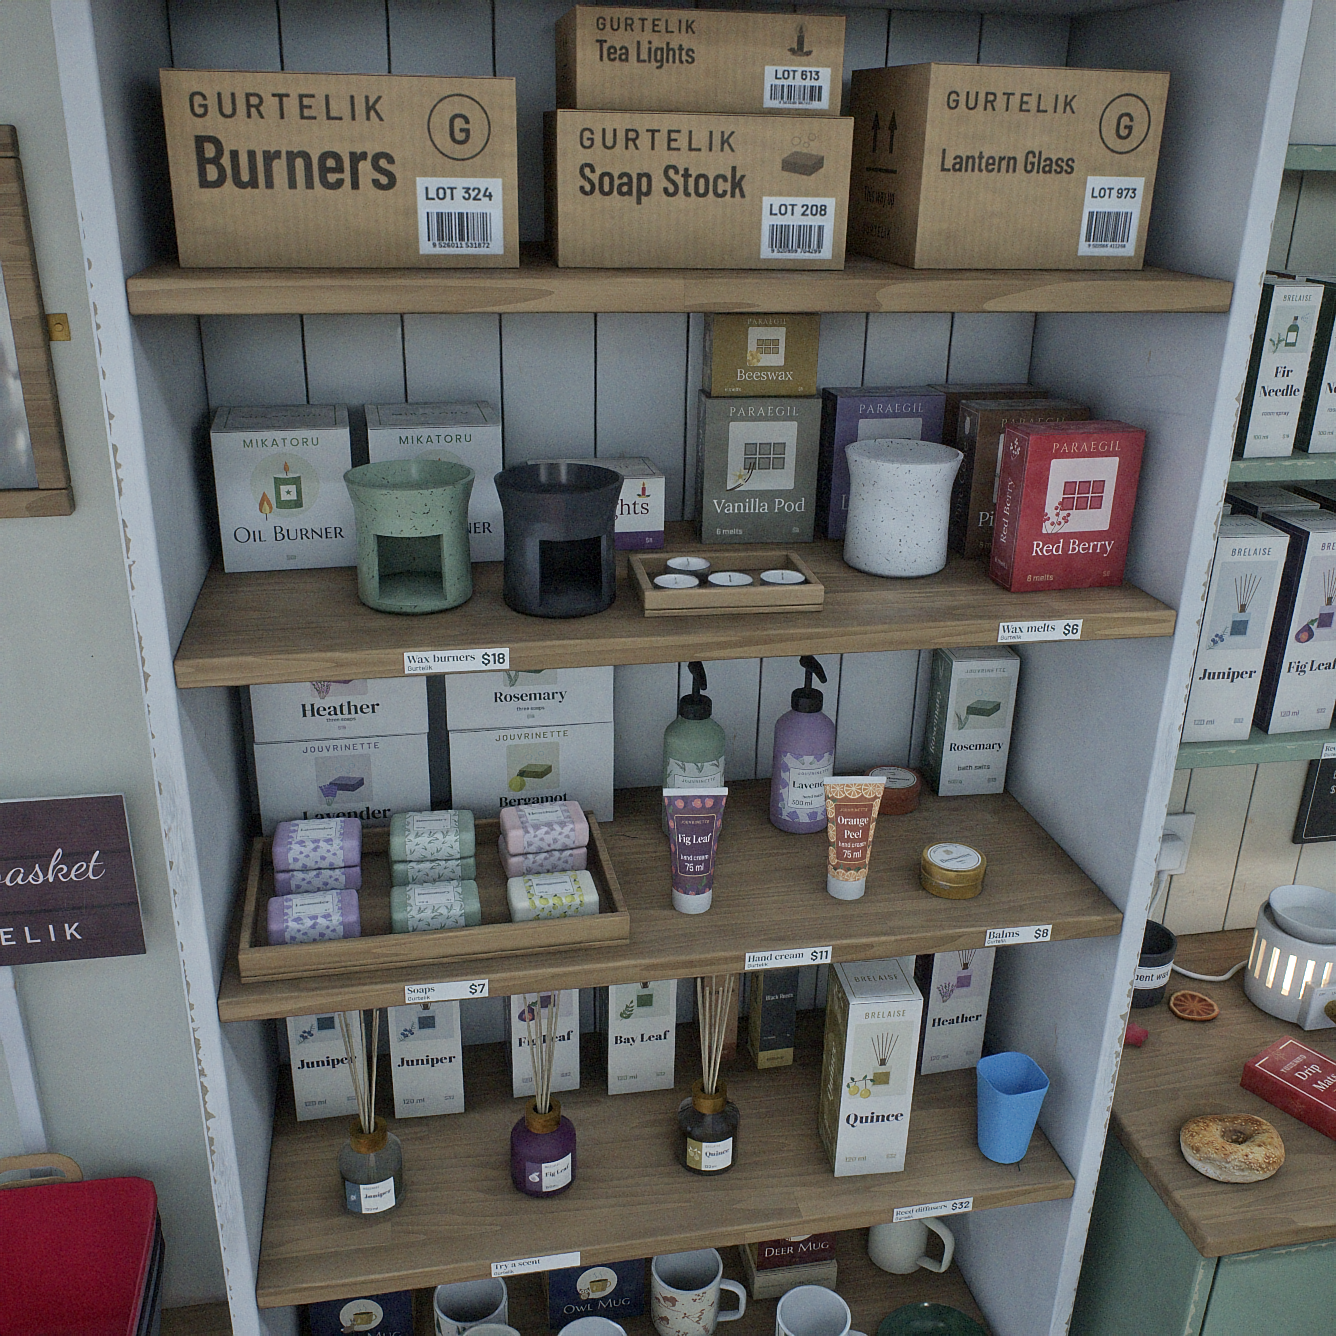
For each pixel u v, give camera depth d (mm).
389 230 957
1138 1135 1356
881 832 1378
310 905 1162
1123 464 1142
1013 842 1365
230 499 1142
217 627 1041
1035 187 1048
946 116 1012
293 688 1263
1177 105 1089
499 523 1201
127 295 879
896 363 1339
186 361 1117
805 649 1074
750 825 1386
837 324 1312
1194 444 1094
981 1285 1622
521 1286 1646
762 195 997
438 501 1044
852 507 1201
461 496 1061
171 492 1011
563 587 1121
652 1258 1692
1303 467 1230
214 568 1176
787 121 980
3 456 1222
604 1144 1399
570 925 1158
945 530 1197
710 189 990
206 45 1116
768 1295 1635
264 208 936
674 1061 1527
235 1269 1194
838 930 1207
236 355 1213
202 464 1177
